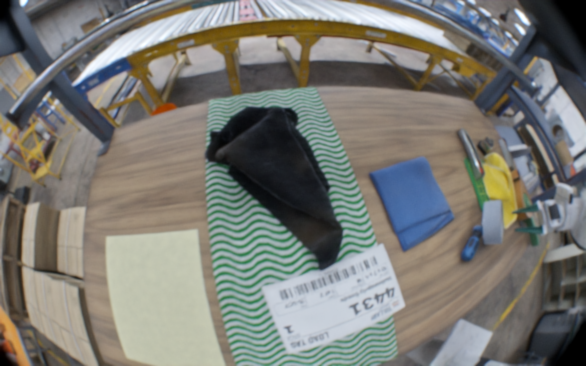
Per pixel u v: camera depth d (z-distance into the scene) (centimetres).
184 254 27.7
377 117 41.6
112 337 17.8
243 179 32.1
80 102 25.3
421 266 26.6
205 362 19.0
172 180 33.8
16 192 103.2
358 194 32.8
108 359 14.2
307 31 105.9
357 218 30.8
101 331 17.7
